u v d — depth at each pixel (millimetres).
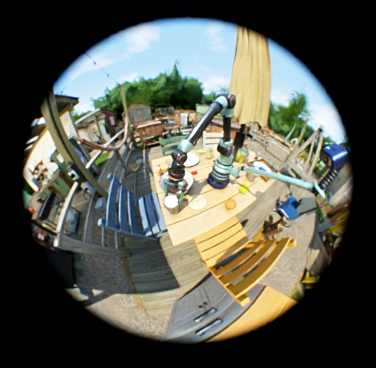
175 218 461
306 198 544
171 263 719
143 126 2150
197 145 2873
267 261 186
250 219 1070
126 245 804
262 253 270
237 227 652
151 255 769
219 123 2197
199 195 562
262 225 961
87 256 448
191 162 834
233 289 137
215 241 586
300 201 645
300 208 575
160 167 678
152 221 712
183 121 2796
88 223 384
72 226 625
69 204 238
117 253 523
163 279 558
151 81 15863
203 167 787
